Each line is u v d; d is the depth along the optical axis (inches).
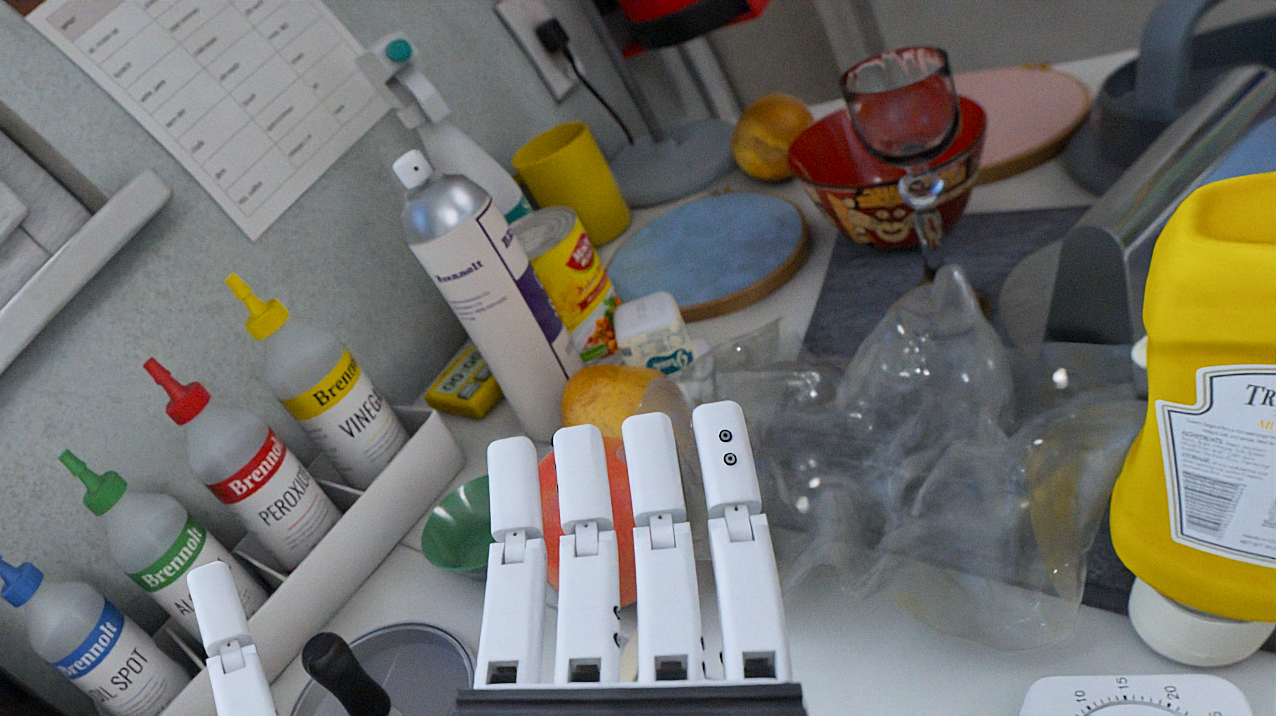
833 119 7.06
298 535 17.26
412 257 18.98
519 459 6.23
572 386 11.81
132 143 16.52
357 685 12.69
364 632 15.17
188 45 15.48
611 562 5.21
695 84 17.36
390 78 13.95
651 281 13.35
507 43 16.33
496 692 4.91
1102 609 2.71
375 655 15.28
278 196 17.61
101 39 15.11
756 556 4.07
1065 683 2.75
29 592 17.05
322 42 15.83
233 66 15.89
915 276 6.38
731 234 11.33
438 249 12.15
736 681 3.58
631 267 14.29
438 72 16.62
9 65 15.12
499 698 4.84
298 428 20.48
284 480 16.57
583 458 5.66
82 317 18.18
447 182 11.39
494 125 17.53
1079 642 2.95
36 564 20.57
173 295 18.36
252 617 17.15
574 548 5.59
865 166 7.05
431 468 16.55
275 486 16.57
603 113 17.67
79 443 19.49
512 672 5.81
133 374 19.02
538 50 16.24
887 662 5.66
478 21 15.93
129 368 18.94
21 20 14.63
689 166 13.50
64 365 18.60
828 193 7.01
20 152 17.60
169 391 16.30
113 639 17.42
